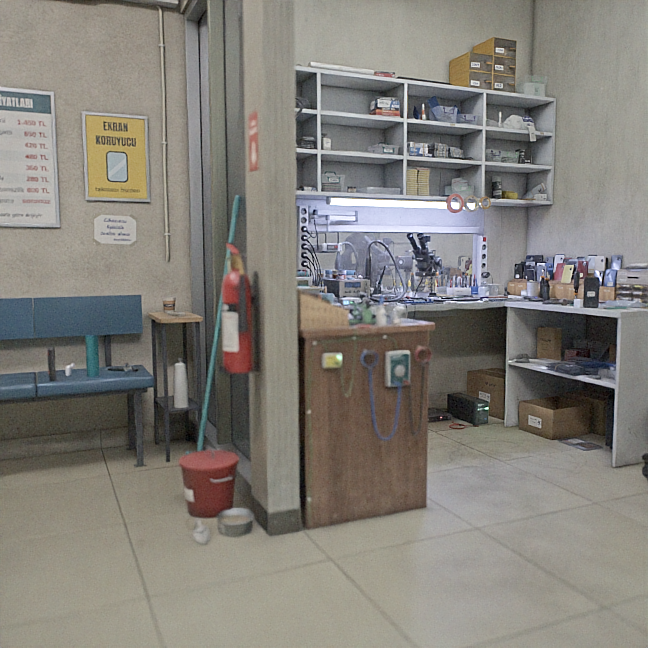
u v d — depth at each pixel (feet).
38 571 6.826
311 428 7.719
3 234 10.358
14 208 10.367
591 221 12.923
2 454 10.625
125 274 11.177
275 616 5.949
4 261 10.400
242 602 6.195
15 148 10.294
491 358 14.560
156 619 5.910
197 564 6.966
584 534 7.680
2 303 10.135
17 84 10.242
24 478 9.720
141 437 10.217
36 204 10.491
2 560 7.079
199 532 7.742
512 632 5.681
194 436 11.667
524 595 6.304
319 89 11.475
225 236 10.016
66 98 10.546
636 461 10.269
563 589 6.416
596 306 10.580
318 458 7.794
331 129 12.457
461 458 10.604
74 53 10.532
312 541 7.525
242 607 6.106
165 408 10.362
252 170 7.564
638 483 9.398
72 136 10.635
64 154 10.611
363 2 12.502
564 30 13.347
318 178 11.624
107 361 10.986
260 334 7.595
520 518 8.157
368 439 8.052
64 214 10.695
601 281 12.125
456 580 6.601
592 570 6.796
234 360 7.482
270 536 7.663
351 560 7.044
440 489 9.189
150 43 10.993
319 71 11.442
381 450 8.144
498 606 6.106
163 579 6.642
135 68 10.932
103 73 10.737
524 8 14.040
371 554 7.186
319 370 7.690
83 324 10.641
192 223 11.449
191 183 11.377
